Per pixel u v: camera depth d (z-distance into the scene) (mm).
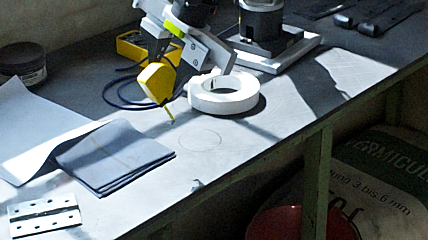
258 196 2310
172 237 2052
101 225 1013
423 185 2113
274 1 1462
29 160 1157
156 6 1072
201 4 1013
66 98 1355
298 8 1763
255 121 1270
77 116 1292
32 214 1022
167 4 1066
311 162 1408
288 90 1374
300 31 1542
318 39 1556
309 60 1494
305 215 1465
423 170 2180
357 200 2060
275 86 1390
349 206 2034
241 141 1211
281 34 1517
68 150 1161
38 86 1401
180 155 1174
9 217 1014
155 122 1271
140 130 1246
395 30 1635
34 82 1392
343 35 1610
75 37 1603
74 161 1145
